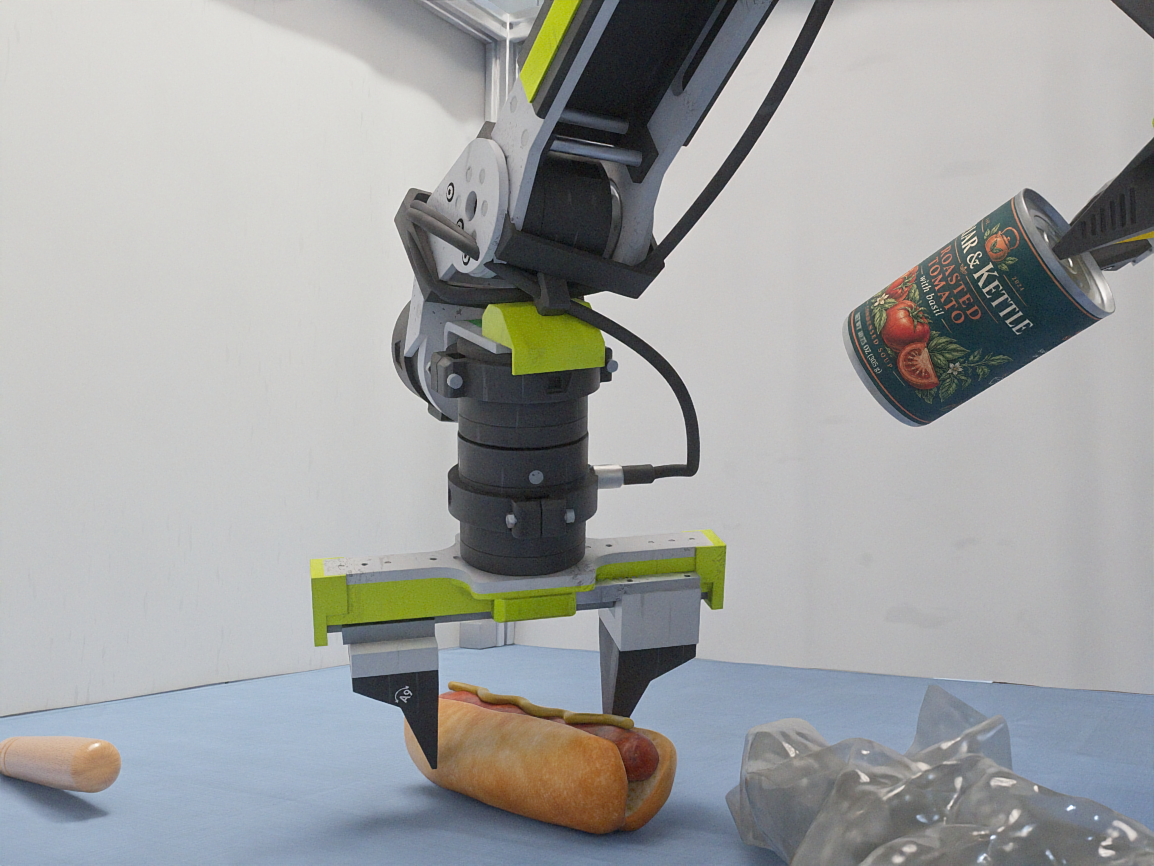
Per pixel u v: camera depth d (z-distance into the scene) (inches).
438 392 18.59
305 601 38.81
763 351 42.70
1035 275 18.75
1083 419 36.78
